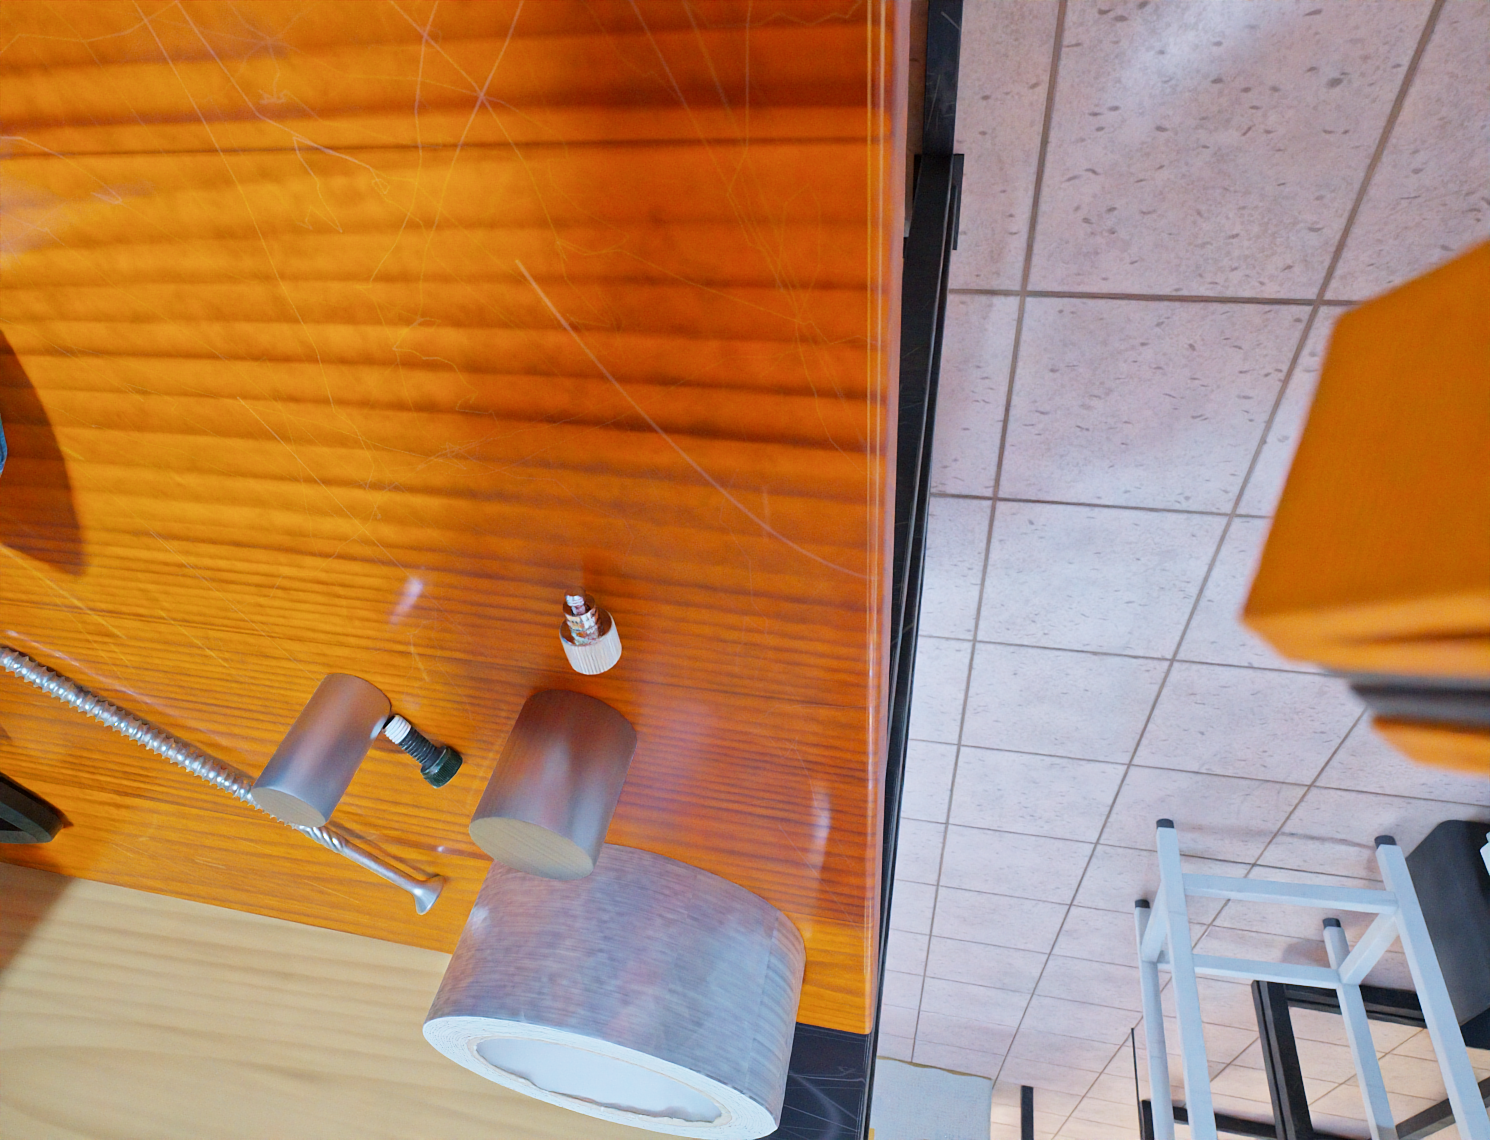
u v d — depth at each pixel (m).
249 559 0.181
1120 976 2.176
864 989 0.293
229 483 0.164
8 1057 0.353
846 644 0.162
